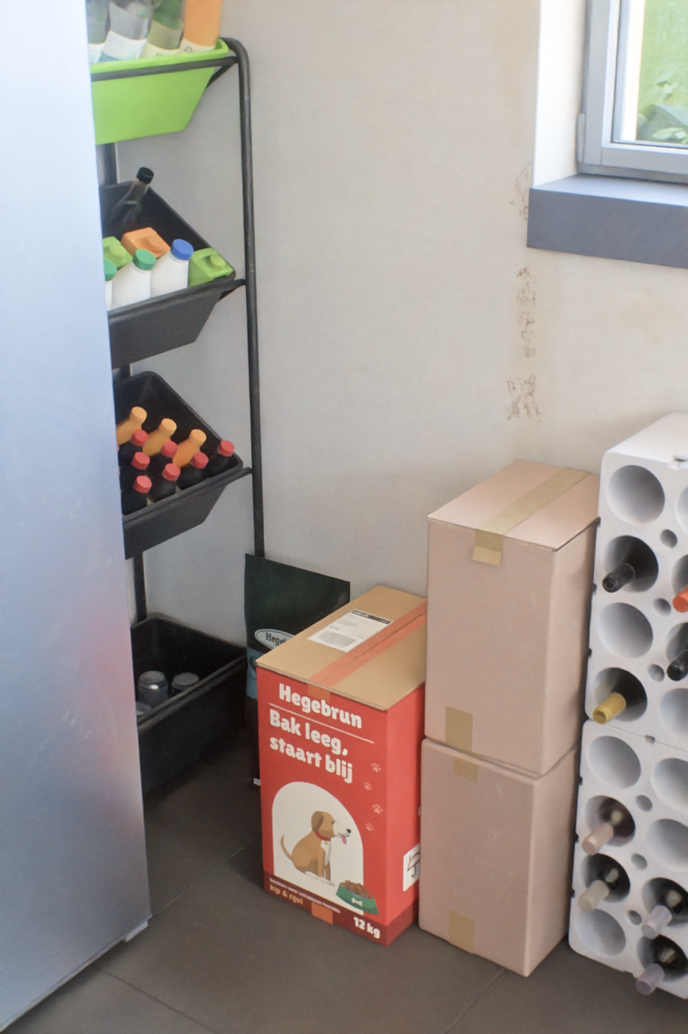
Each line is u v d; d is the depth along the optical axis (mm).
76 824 2364
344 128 2594
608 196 2313
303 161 2671
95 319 2140
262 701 2578
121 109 2513
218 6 2530
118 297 2579
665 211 2262
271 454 2958
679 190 2359
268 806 2660
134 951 2588
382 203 2597
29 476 2102
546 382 2514
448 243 2542
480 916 2532
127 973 2535
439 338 2618
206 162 2811
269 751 2609
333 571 2960
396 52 2480
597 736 2396
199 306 2765
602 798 2520
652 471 2176
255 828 2935
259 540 2989
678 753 2311
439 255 2561
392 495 2802
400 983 2507
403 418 2726
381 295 2664
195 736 3007
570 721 2411
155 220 2852
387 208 2594
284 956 2574
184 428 2992
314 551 2974
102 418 2199
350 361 2757
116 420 3027
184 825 2946
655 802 2369
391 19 2465
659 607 2267
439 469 2714
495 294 2518
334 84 2576
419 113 2492
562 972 2530
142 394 3022
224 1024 2417
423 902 2609
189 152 2828
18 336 2025
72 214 2056
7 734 2186
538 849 2424
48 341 2073
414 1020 2423
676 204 2248
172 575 3259
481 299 2538
